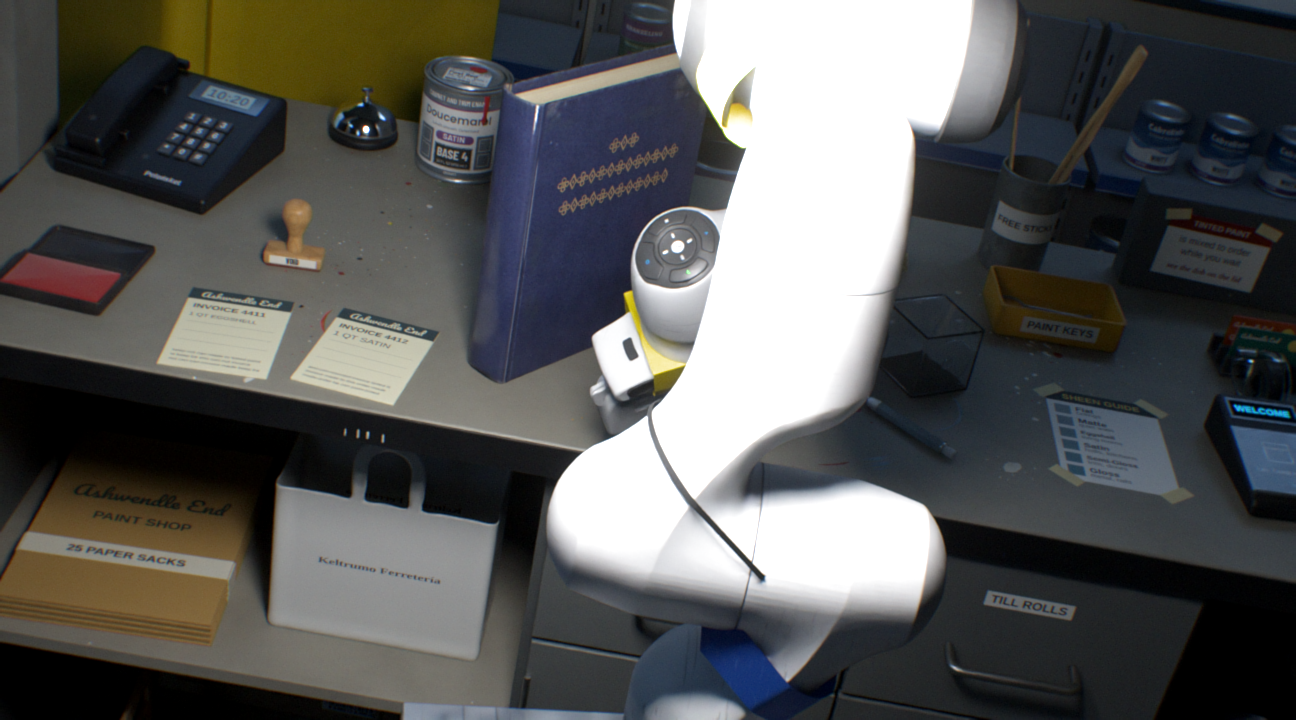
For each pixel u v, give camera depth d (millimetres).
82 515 2037
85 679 2412
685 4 1047
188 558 2004
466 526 1885
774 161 986
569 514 1072
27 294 1720
